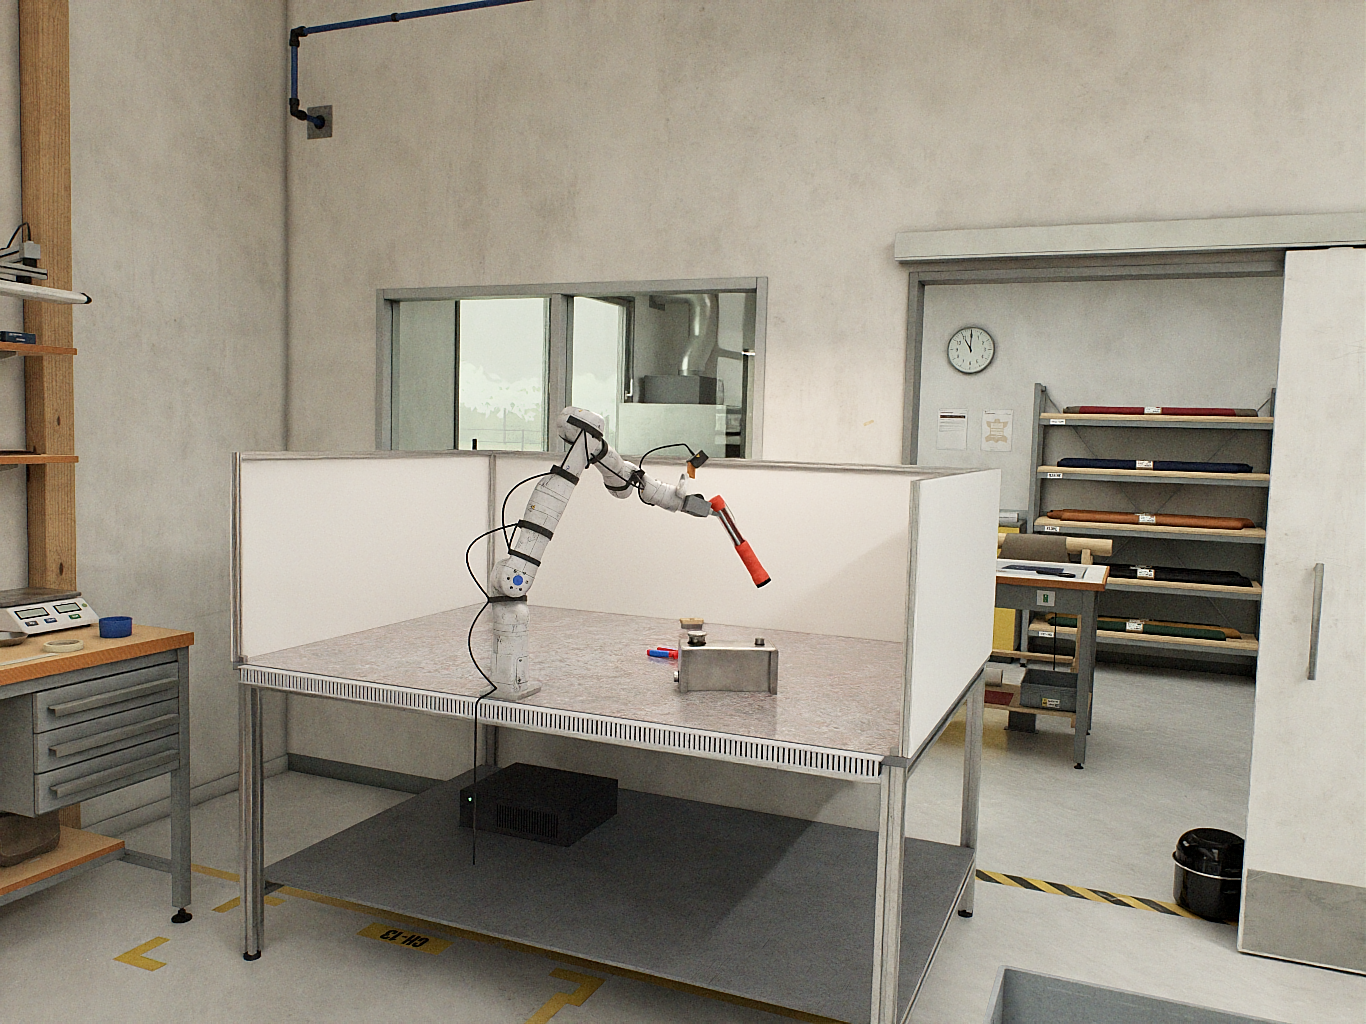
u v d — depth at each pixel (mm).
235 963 3101
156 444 4106
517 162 4199
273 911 3438
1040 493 7753
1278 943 3273
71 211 3730
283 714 4803
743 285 3865
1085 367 7642
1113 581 7205
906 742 2312
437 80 4319
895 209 3647
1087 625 5109
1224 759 5390
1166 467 7086
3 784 2930
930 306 8035
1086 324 7623
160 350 4099
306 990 2965
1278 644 3226
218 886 3610
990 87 3505
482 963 3143
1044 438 7778
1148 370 7485
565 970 3115
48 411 3591
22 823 3222
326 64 4526
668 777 4105
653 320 8144
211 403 4338
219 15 4265
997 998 1799
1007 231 3444
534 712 2639
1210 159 3271
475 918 2908
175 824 3325
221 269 4346
